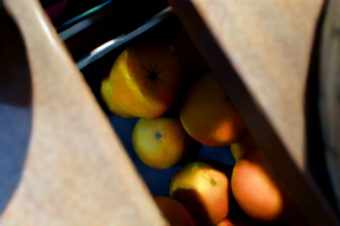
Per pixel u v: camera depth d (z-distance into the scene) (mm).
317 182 81
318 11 89
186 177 379
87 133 78
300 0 89
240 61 85
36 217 74
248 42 86
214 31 86
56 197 75
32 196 75
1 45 80
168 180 407
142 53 320
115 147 78
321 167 82
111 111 406
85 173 76
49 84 79
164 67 319
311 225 93
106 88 390
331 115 72
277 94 84
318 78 86
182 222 301
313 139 83
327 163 78
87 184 76
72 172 76
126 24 356
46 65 80
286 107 83
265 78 84
